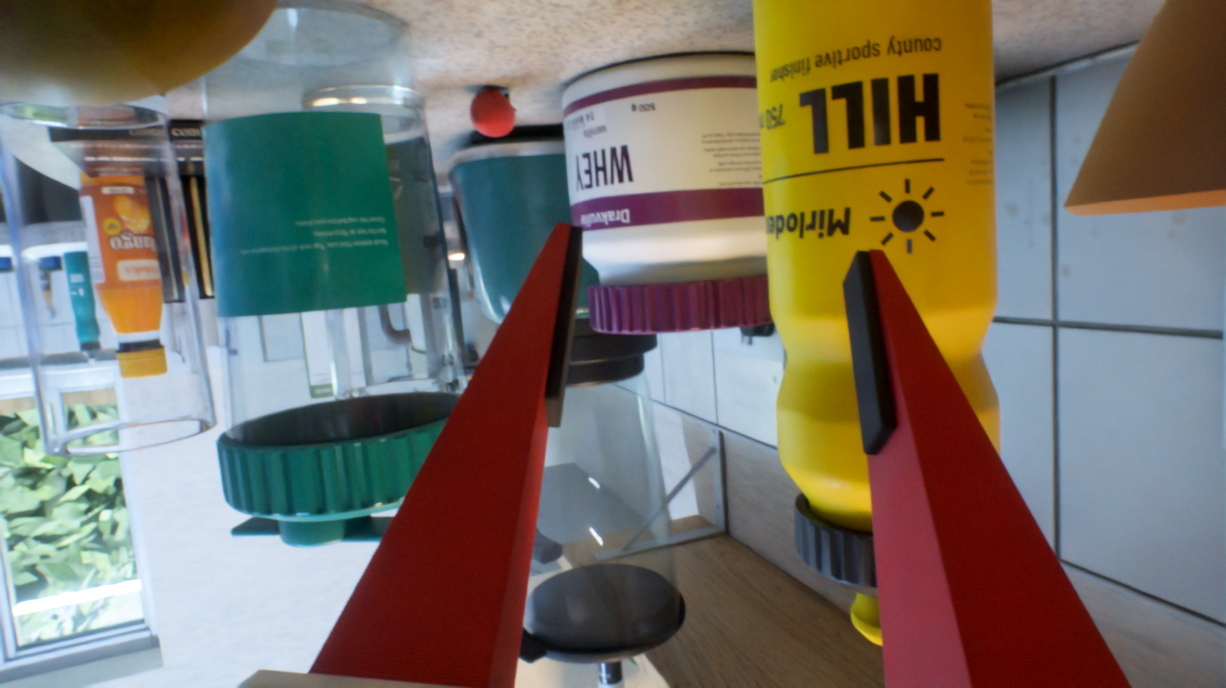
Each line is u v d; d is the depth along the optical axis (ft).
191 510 6.362
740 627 2.265
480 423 0.302
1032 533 0.280
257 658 6.645
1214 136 0.334
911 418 0.315
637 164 1.139
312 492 0.777
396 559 0.261
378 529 0.916
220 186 0.785
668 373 3.336
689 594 2.508
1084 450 1.468
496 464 0.290
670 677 2.031
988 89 0.724
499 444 0.296
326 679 0.225
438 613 0.249
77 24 0.263
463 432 0.299
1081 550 1.500
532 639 1.905
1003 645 0.251
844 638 2.154
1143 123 0.398
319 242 0.770
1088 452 1.461
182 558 6.367
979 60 0.708
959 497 0.290
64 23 0.261
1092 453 1.453
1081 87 1.392
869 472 0.358
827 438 0.762
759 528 2.781
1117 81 1.329
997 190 1.591
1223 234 1.201
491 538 0.269
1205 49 0.362
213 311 5.628
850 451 0.748
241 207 0.772
